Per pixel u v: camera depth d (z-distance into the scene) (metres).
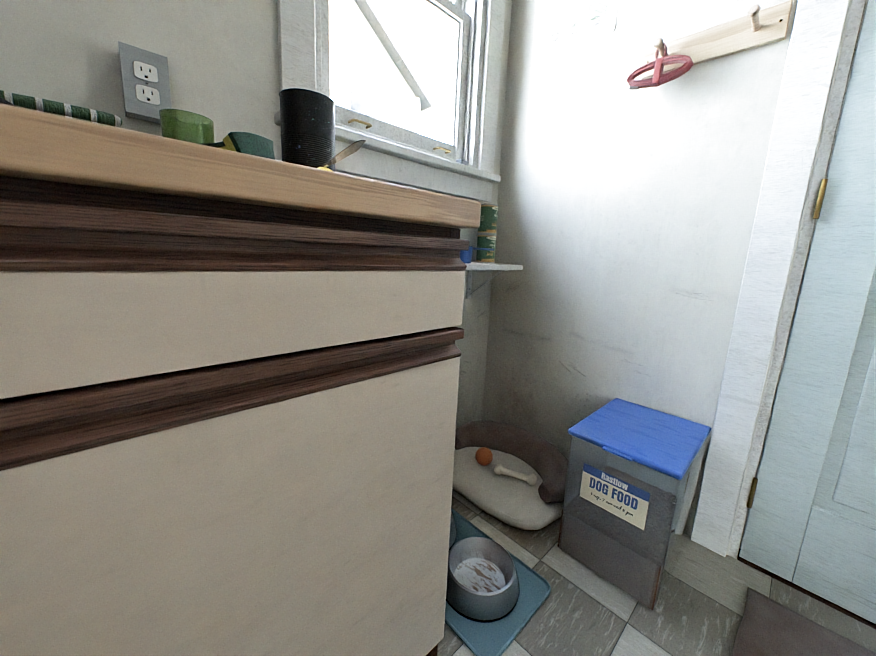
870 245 0.793
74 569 0.282
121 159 0.248
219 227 0.308
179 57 0.724
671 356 1.092
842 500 0.866
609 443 0.897
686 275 1.045
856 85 0.786
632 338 1.168
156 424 0.302
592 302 1.252
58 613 0.279
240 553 0.373
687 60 0.947
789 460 0.922
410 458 0.528
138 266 0.277
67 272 0.253
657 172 1.073
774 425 0.937
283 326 0.366
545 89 1.303
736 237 0.956
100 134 0.239
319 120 0.653
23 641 0.268
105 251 0.271
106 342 0.273
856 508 0.851
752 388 0.947
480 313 1.545
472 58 1.311
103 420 0.288
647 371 1.145
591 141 1.203
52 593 0.275
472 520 1.123
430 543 0.595
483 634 0.784
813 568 0.909
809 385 0.883
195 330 0.312
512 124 1.416
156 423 0.303
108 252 0.271
